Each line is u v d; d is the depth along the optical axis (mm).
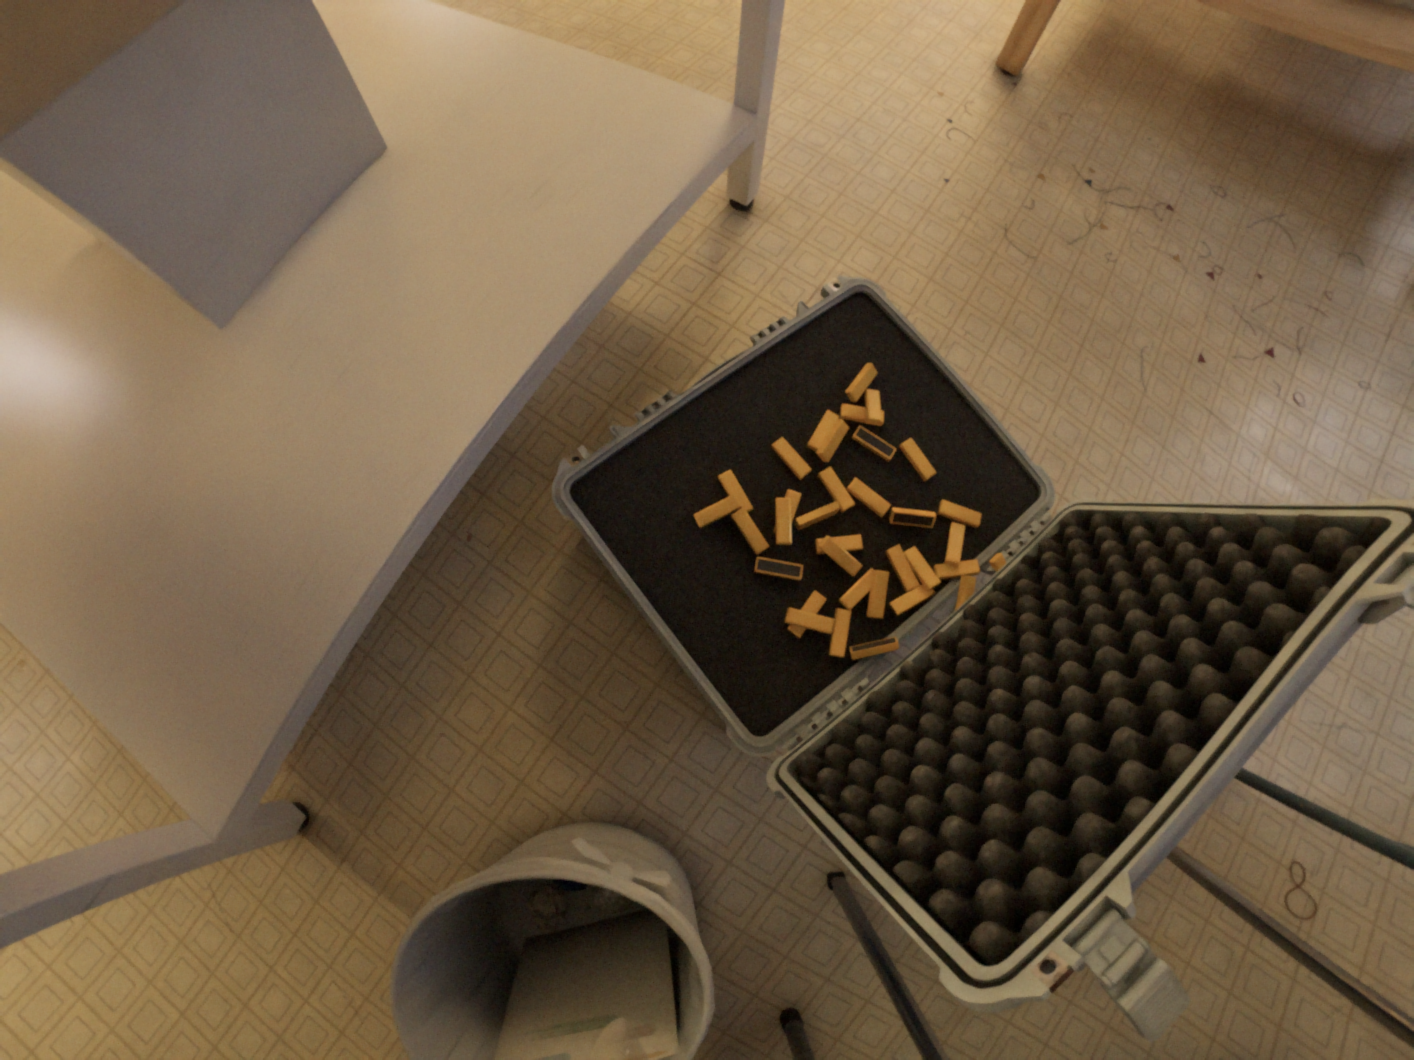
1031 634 580
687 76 1146
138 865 492
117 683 636
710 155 803
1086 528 708
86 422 719
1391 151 1130
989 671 578
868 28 1198
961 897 391
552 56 863
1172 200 1095
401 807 829
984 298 1018
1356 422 975
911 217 1057
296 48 603
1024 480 780
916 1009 528
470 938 686
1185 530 566
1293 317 1030
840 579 751
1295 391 990
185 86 536
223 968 761
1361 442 965
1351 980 491
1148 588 540
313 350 736
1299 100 1168
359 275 762
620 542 760
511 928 784
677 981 659
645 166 798
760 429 793
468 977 640
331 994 757
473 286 753
